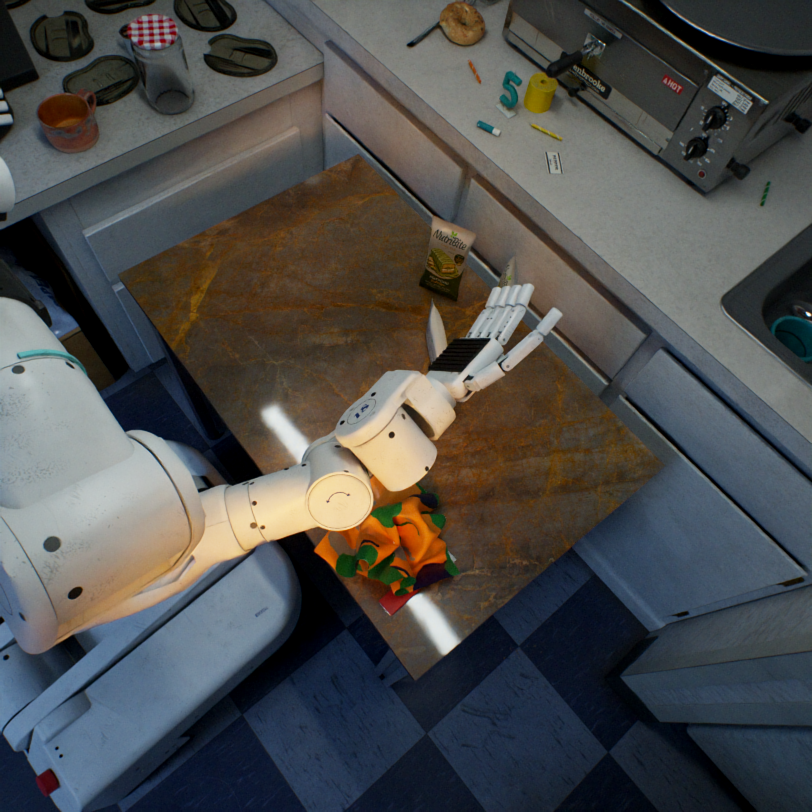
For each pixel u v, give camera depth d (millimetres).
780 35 976
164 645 1212
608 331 1116
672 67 985
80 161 1179
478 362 758
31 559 415
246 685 1535
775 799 1300
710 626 1328
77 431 460
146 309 1141
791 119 1081
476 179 1173
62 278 1648
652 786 1507
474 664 1594
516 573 988
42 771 1184
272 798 1440
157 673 1191
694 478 1159
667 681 1319
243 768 1461
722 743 1346
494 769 1498
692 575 1344
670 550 1356
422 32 1217
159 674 1190
